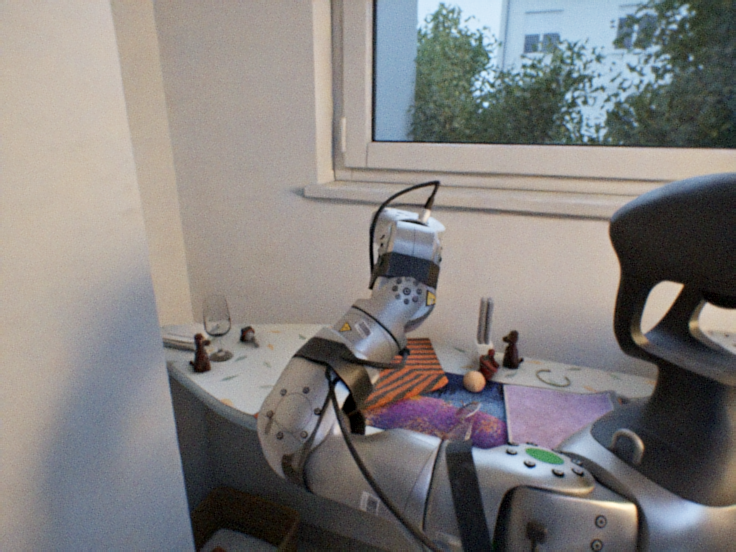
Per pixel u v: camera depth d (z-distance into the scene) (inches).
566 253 38.88
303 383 14.35
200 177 49.97
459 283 43.08
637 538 11.69
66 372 17.99
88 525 19.82
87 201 17.95
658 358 13.27
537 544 11.11
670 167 36.81
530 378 35.35
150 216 48.61
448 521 11.99
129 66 44.03
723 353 13.55
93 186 18.12
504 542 11.86
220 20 43.64
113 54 18.24
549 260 39.55
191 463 59.84
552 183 41.05
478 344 36.82
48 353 17.21
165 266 51.46
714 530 11.36
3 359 15.74
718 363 13.18
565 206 36.90
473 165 42.17
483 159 41.70
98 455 19.87
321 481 13.40
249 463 61.18
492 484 11.83
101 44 17.71
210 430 61.96
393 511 11.22
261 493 62.15
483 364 34.64
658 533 11.41
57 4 16.00
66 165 16.99
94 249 18.49
